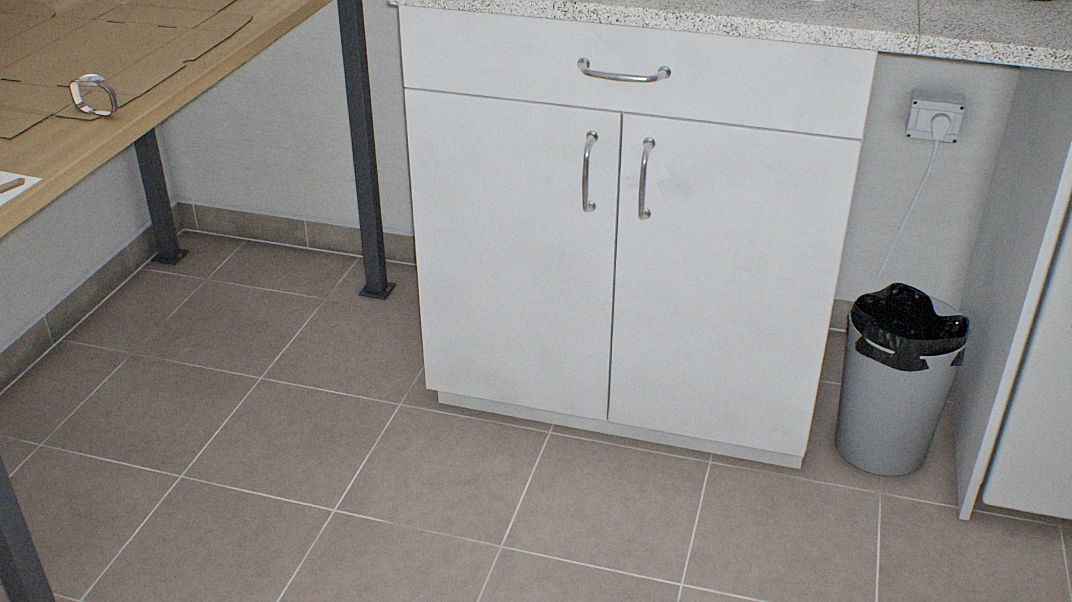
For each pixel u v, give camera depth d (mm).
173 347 2402
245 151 2666
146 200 2684
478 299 1984
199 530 1930
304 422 2184
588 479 2042
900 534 1917
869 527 1933
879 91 2141
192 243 2788
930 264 2312
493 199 1858
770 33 1540
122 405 2229
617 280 1876
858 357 1948
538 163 1795
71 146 1419
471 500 1995
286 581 1830
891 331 2077
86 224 2470
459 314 2016
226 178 2729
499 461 2085
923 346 1855
